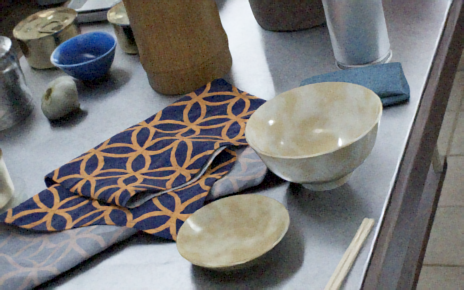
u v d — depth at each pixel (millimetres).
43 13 1321
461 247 2245
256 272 855
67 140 1118
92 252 918
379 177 923
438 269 2204
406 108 1006
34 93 1233
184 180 983
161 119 1088
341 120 961
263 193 946
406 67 1070
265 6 1194
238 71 1153
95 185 986
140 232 943
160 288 868
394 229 863
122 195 948
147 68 1142
